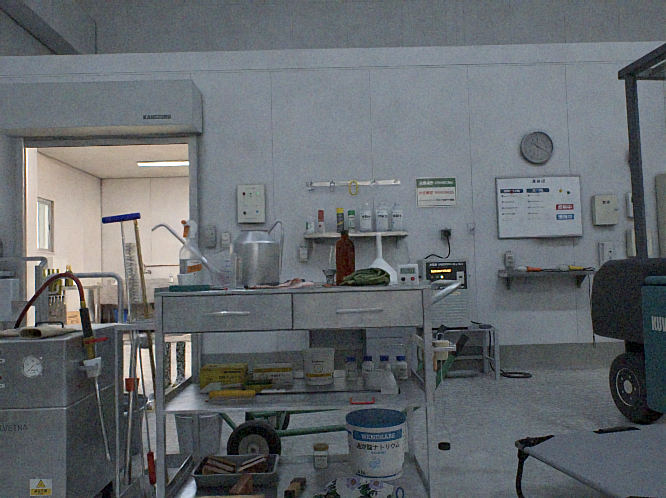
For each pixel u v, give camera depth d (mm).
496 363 4773
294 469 2268
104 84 4911
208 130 5286
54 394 1857
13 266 5209
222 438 3250
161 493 1837
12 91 4900
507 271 5250
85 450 1996
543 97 5333
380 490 1974
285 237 5247
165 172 10153
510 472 2574
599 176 5303
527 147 5286
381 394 2006
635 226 3244
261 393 1983
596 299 3616
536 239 5270
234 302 1870
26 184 5214
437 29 9609
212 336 5198
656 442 2190
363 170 5283
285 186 5269
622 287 3347
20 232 5144
